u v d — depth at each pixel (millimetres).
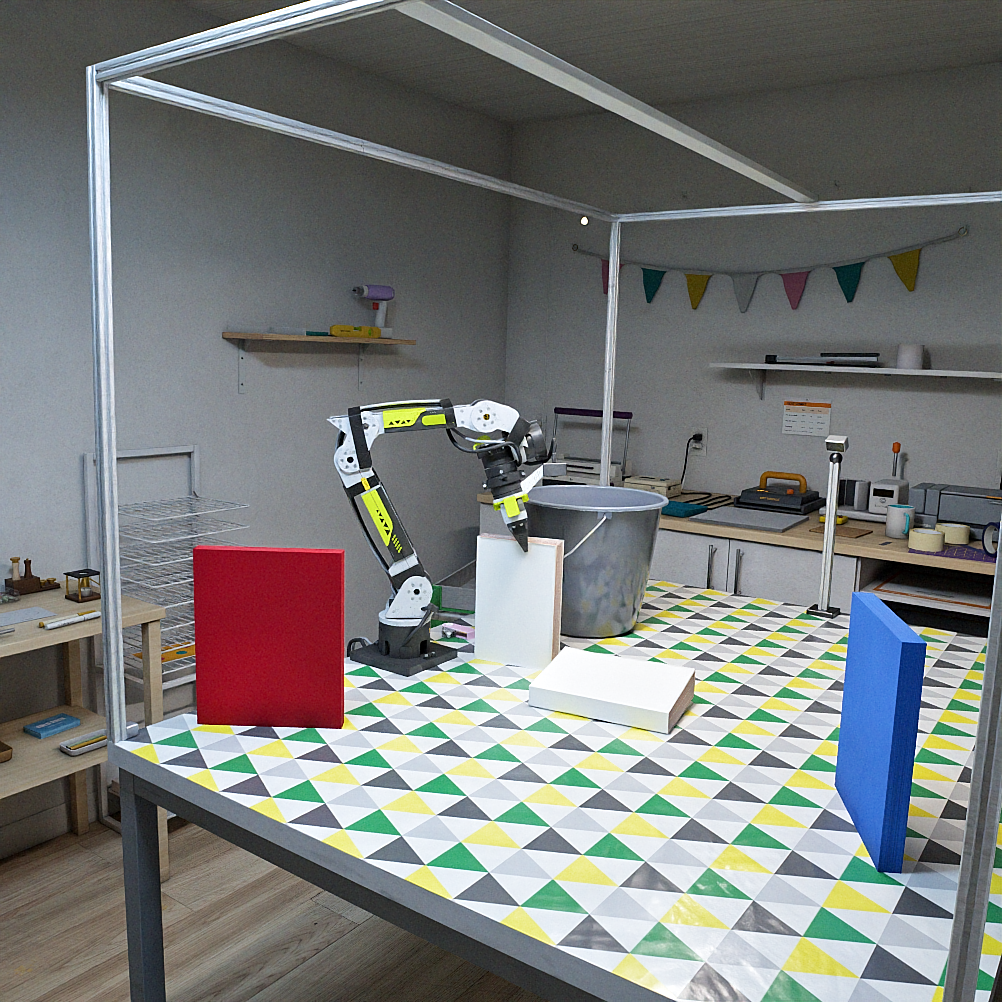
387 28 2892
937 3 2525
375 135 3422
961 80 3057
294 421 3254
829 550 2042
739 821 1124
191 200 2816
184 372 2864
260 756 1267
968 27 2694
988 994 813
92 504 2611
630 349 3881
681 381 3762
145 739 1307
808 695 1560
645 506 1779
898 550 2660
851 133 3281
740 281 3565
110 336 1218
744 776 1248
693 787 1212
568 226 3993
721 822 1121
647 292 3795
